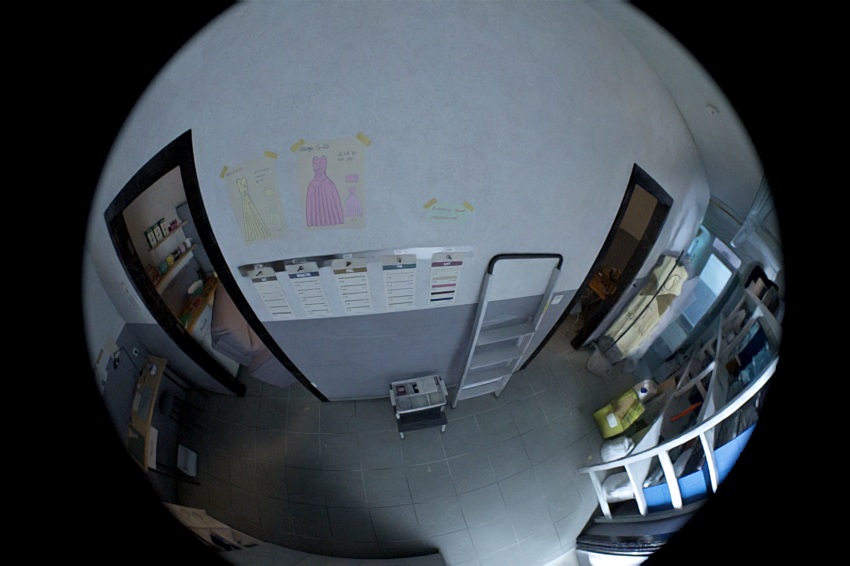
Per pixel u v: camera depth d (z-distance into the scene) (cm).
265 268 62.5
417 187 59.7
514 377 191.5
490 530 72.7
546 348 221.6
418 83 37.5
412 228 69.0
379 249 71.5
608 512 47.9
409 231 69.5
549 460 119.4
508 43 28.4
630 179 68.0
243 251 55.6
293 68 24.1
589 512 63.6
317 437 126.2
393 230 67.9
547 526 65.5
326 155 45.9
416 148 51.3
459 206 67.1
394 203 61.6
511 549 53.1
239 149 33.9
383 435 139.3
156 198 51.9
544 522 69.9
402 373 139.8
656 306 132.9
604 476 90.4
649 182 69.7
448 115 45.8
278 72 23.0
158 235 61.2
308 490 85.6
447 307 100.8
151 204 47.4
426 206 64.6
